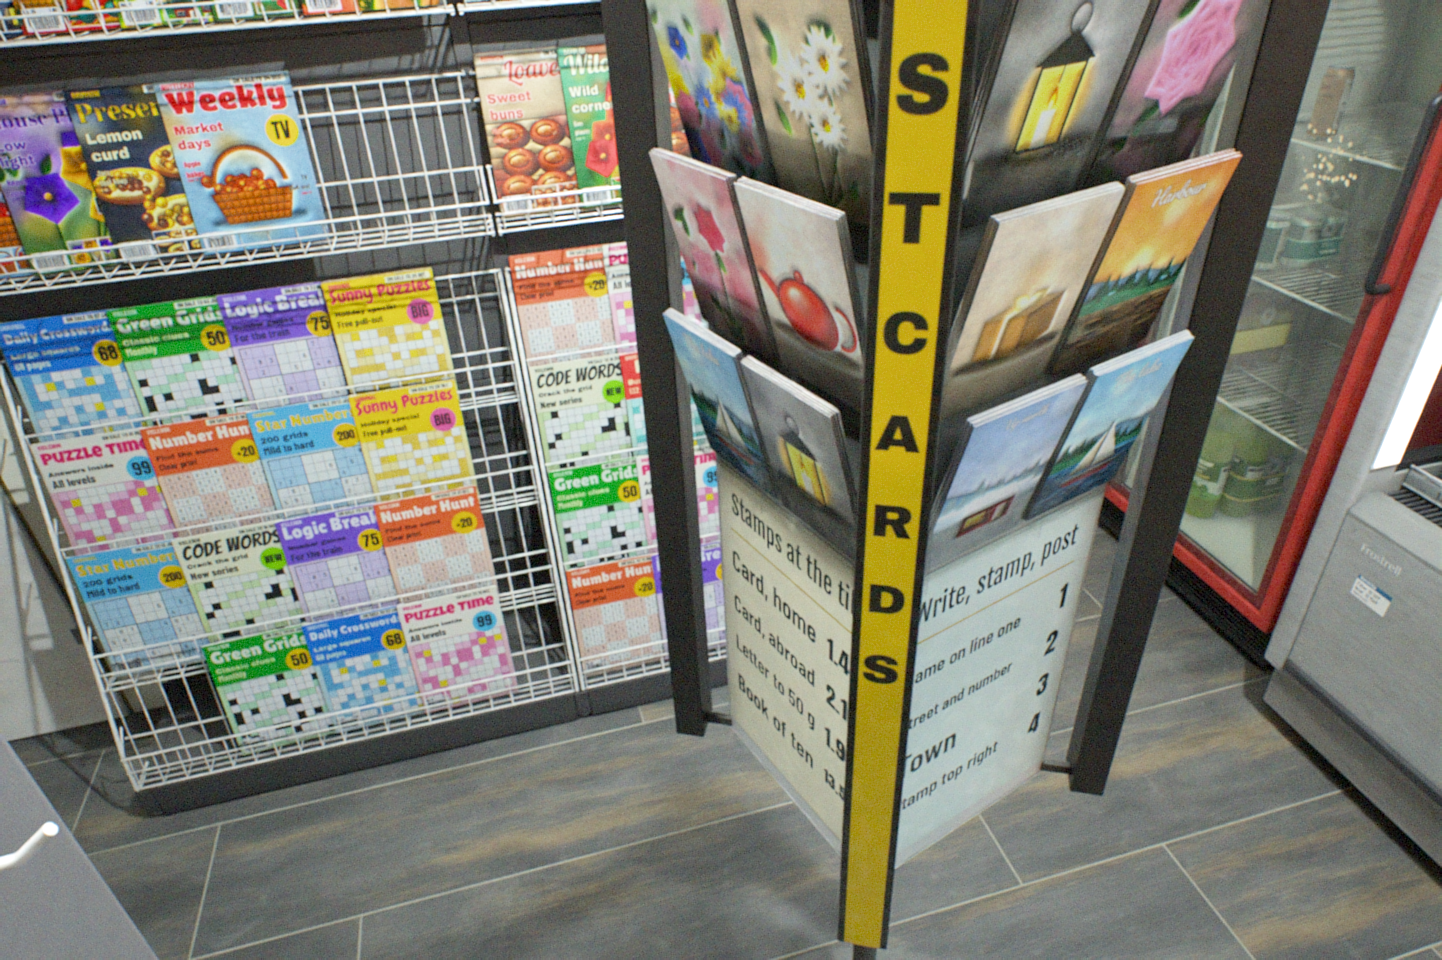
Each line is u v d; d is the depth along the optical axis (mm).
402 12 1457
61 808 1950
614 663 2077
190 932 1695
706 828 1832
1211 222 639
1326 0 551
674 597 941
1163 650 2190
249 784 1931
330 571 1867
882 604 611
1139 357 633
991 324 556
